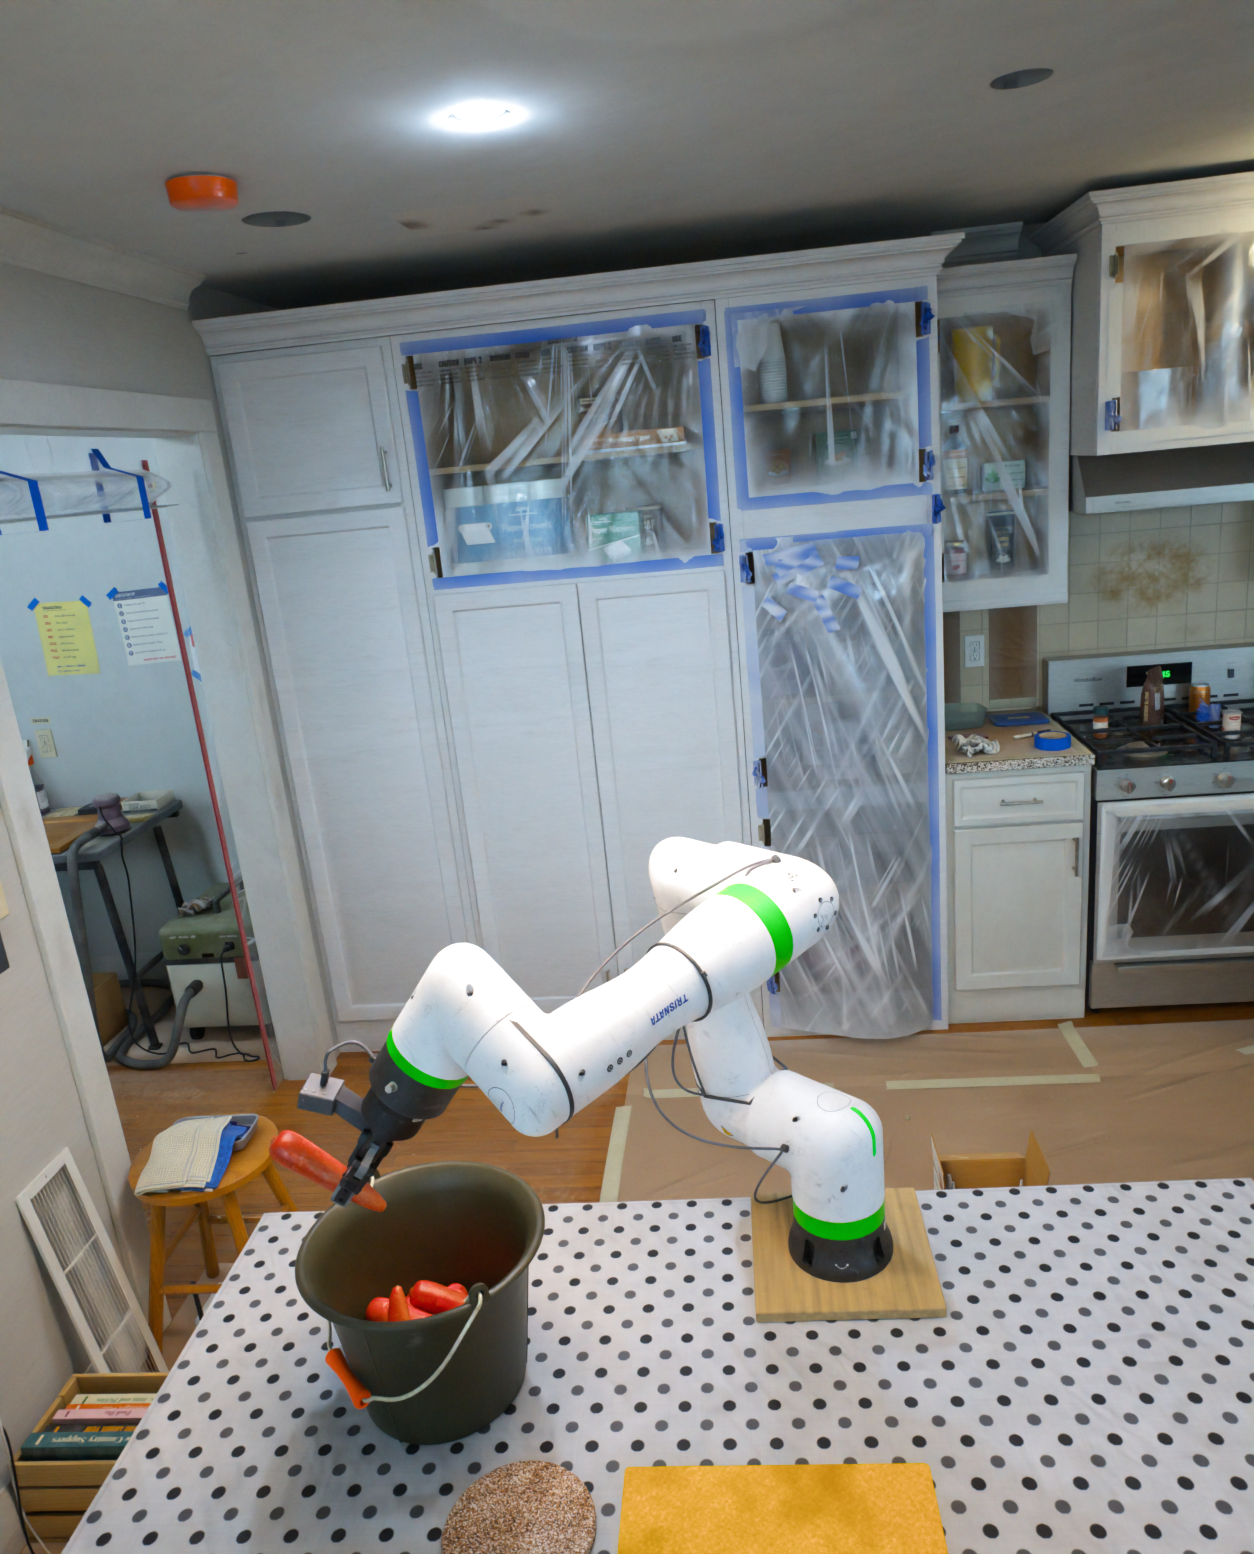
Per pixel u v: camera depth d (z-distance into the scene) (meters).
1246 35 1.931
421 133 2.010
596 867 3.561
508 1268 1.543
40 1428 2.149
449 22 1.536
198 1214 2.670
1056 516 3.451
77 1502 2.085
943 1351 1.465
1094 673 3.825
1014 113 2.252
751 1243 1.701
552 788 3.499
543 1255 1.718
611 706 3.414
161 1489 1.372
